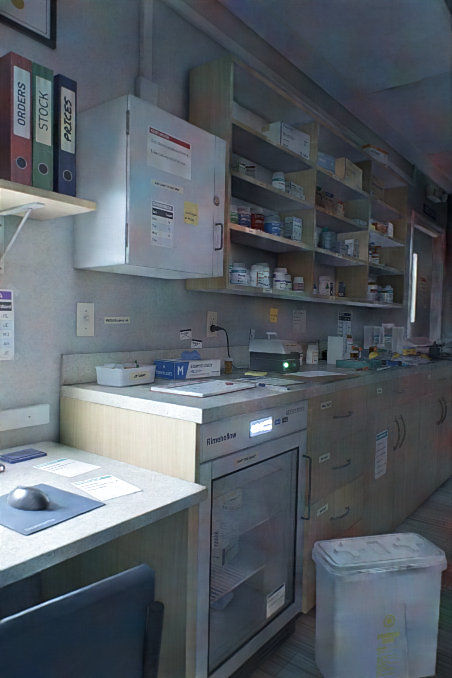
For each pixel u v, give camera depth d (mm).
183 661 1200
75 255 1620
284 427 1604
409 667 1563
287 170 2515
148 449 1353
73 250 1626
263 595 1565
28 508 993
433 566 1539
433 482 3050
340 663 1502
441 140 3741
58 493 1098
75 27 1598
